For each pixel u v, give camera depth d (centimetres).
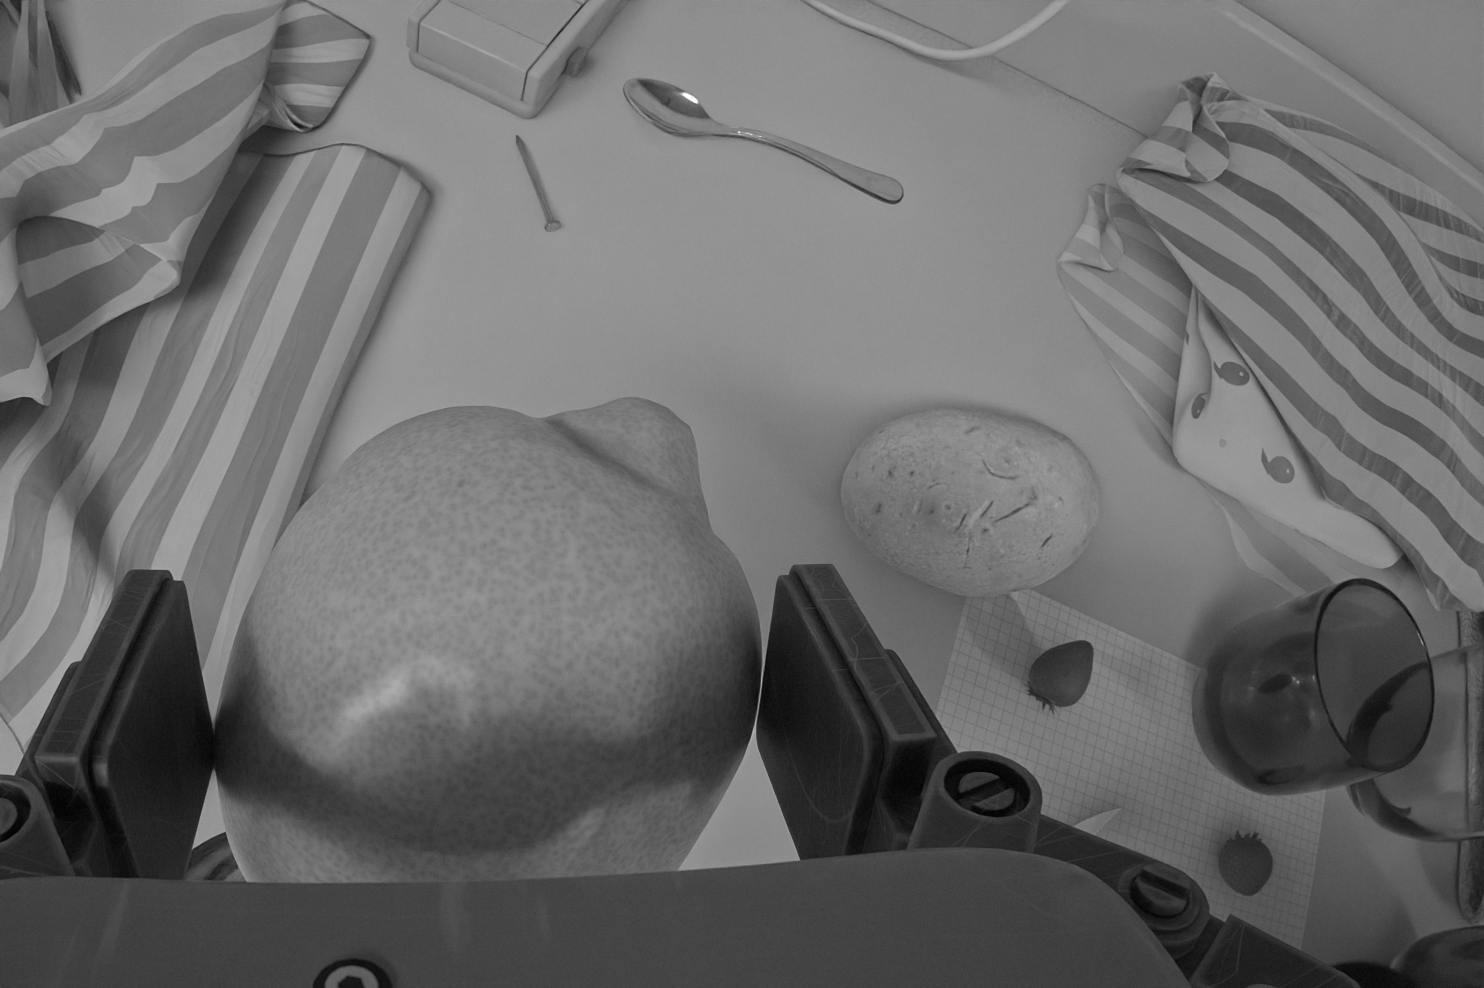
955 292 45.4
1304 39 46.8
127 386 31.8
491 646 11.2
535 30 40.7
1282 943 9.0
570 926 6.3
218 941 5.7
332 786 11.0
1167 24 47.2
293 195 35.9
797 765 12.9
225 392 31.4
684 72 46.1
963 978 6.2
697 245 42.4
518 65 39.6
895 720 10.7
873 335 43.2
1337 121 48.4
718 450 39.1
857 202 45.8
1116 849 10.1
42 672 27.4
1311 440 38.7
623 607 11.8
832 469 40.1
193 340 33.1
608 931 6.3
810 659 12.4
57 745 8.6
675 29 47.1
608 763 11.5
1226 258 40.2
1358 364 40.5
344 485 12.7
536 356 38.5
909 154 48.0
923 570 35.8
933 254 45.9
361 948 5.9
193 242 35.6
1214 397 39.4
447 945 6.0
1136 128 53.9
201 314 33.8
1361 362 40.5
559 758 11.3
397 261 37.1
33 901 5.6
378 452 12.9
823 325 42.6
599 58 45.1
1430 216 43.2
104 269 30.6
